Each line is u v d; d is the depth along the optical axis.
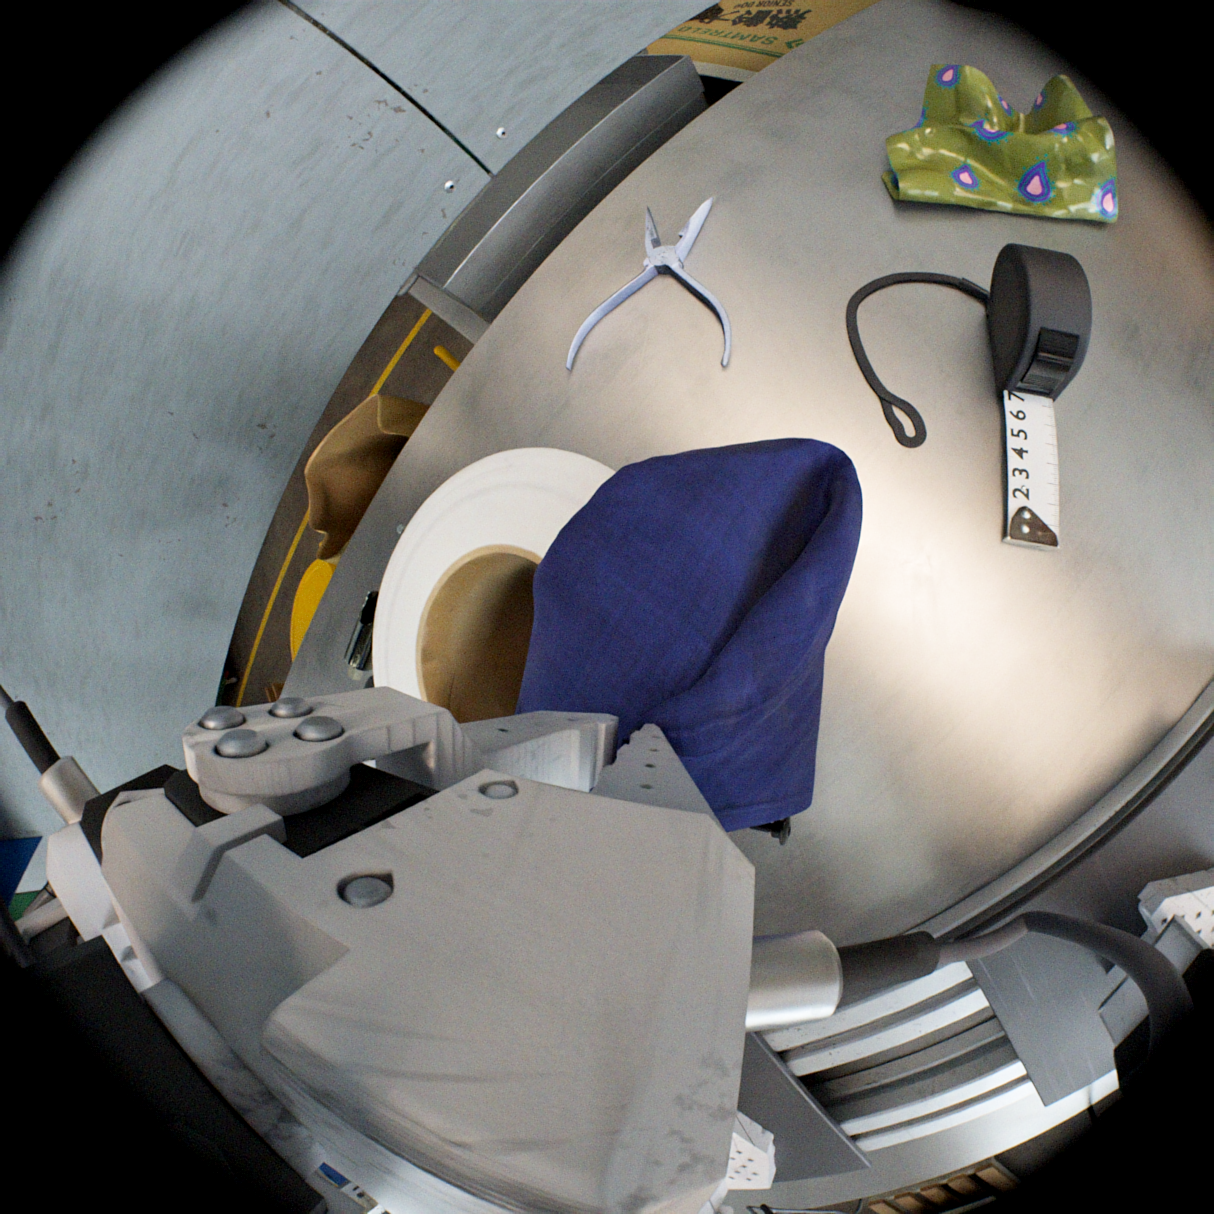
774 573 0.148
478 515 0.157
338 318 0.237
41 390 0.108
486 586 0.185
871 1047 0.130
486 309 0.474
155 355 0.160
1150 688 0.119
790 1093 0.137
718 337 0.230
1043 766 0.145
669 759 0.080
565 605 0.133
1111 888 0.090
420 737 0.056
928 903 0.162
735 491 0.132
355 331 0.253
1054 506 0.144
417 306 1.779
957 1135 0.112
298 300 0.208
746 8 0.306
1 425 0.093
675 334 0.242
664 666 0.117
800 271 0.208
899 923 0.167
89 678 0.236
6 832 0.179
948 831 0.164
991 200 0.143
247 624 2.466
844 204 0.194
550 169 0.365
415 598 0.171
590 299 0.272
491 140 0.197
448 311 0.575
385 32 0.100
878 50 0.164
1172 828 0.080
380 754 0.050
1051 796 0.141
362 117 0.140
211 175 0.111
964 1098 0.099
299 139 0.129
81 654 0.220
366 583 0.361
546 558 0.133
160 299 0.140
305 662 0.414
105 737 0.277
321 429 2.097
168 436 0.200
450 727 0.061
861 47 0.170
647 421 0.247
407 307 1.821
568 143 0.432
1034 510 0.149
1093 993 0.081
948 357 0.172
